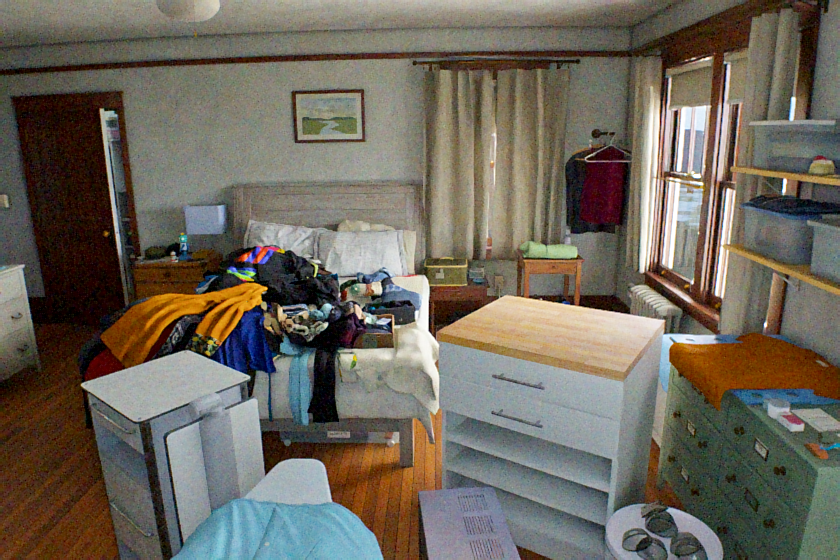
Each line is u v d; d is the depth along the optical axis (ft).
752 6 9.140
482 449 7.770
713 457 7.185
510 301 8.978
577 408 6.722
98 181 15.978
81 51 15.708
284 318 10.356
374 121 15.959
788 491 5.559
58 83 15.946
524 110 15.451
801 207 6.653
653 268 13.976
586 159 15.063
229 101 15.942
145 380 6.608
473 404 7.594
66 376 13.707
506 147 15.655
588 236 16.563
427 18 14.058
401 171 16.279
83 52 15.713
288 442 10.538
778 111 7.740
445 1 12.255
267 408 9.414
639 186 13.251
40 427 11.204
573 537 7.366
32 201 16.773
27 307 13.468
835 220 6.222
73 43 15.658
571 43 15.271
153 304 9.497
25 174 16.574
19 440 10.689
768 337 8.268
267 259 13.743
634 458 7.479
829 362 7.471
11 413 11.779
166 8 6.675
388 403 9.360
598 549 7.129
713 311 10.842
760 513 6.058
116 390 6.340
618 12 13.350
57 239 16.952
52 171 16.437
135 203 16.753
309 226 16.268
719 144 10.550
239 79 15.785
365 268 14.600
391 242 15.068
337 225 16.242
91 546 7.842
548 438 7.037
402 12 13.320
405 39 15.391
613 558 5.826
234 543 3.754
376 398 9.339
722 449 6.963
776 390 6.566
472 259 16.785
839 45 7.141
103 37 15.186
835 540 5.312
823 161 6.172
